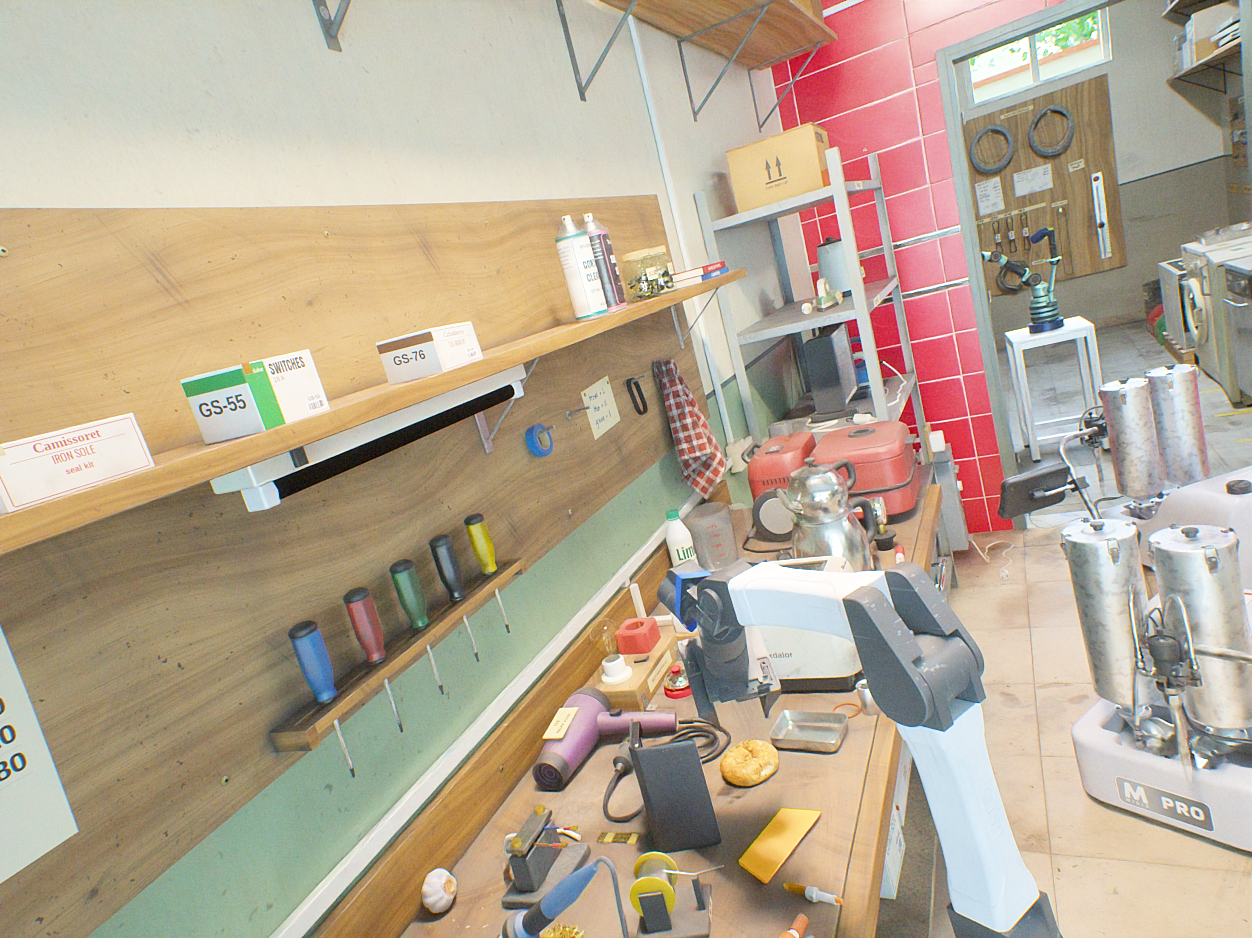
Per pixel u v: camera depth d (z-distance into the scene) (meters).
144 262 0.985
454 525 1.393
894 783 1.254
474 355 1.222
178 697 0.941
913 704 0.774
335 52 1.361
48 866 0.819
